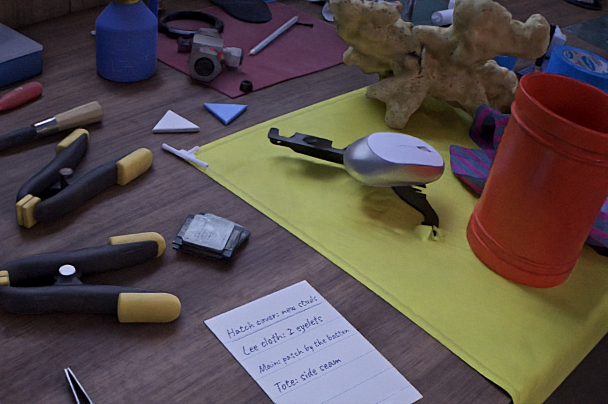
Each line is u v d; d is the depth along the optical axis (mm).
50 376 514
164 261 600
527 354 542
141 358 528
